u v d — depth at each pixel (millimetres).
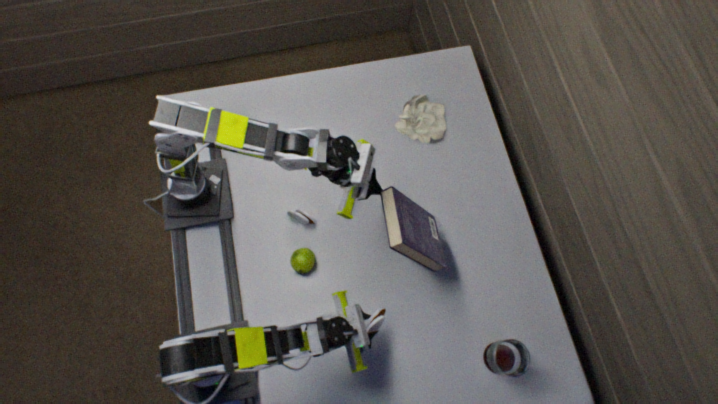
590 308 1312
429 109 1434
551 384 1211
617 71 1004
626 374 1212
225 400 1139
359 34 2464
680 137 878
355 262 1296
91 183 2168
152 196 2157
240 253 1293
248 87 1463
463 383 1204
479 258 1312
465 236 1331
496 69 1570
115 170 2192
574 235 1311
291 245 1305
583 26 1083
